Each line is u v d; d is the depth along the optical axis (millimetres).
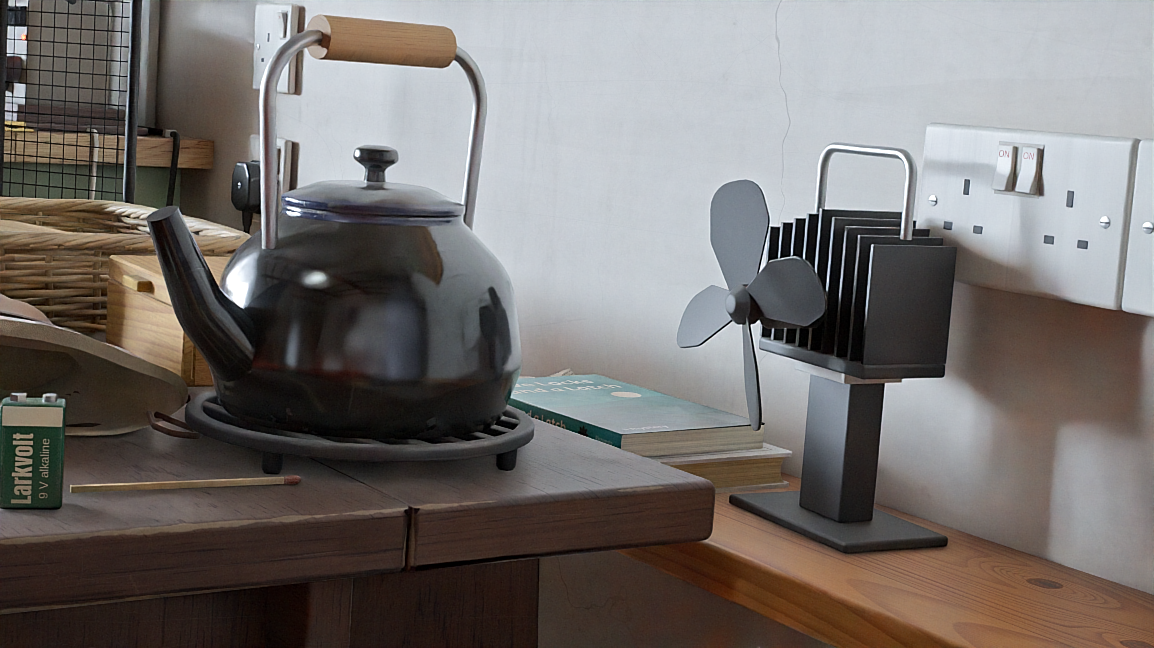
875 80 1077
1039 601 884
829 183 1112
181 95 1984
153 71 2030
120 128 1880
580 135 1336
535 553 855
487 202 1447
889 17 1067
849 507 994
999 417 998
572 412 1101
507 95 1420
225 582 767
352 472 873
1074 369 955
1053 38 964
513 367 907
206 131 1927
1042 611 866
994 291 1001
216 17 1900
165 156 1874
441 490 848
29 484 757
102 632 840
